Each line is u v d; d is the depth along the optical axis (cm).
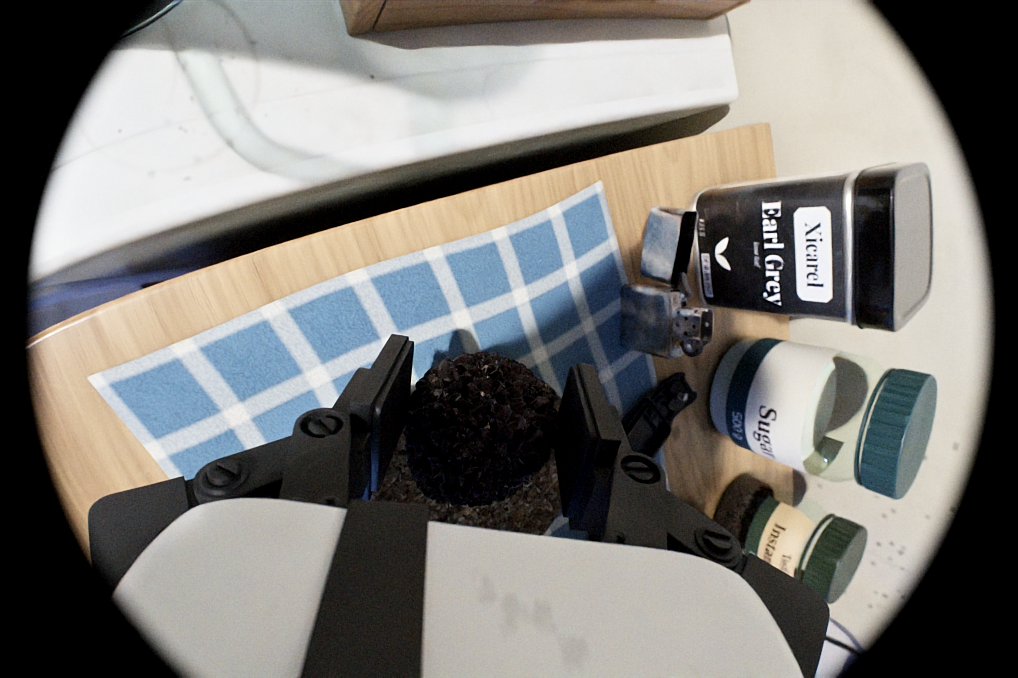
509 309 20.8
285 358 16.2
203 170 15.6
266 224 27.8
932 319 25.8
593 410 11.0
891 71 22.4
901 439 18.8
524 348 21.5
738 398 26.8
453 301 19.2
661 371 27.0
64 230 13.3
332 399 17.3
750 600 6.0
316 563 5.4
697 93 28.0
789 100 29.3
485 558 6.0
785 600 7.5
